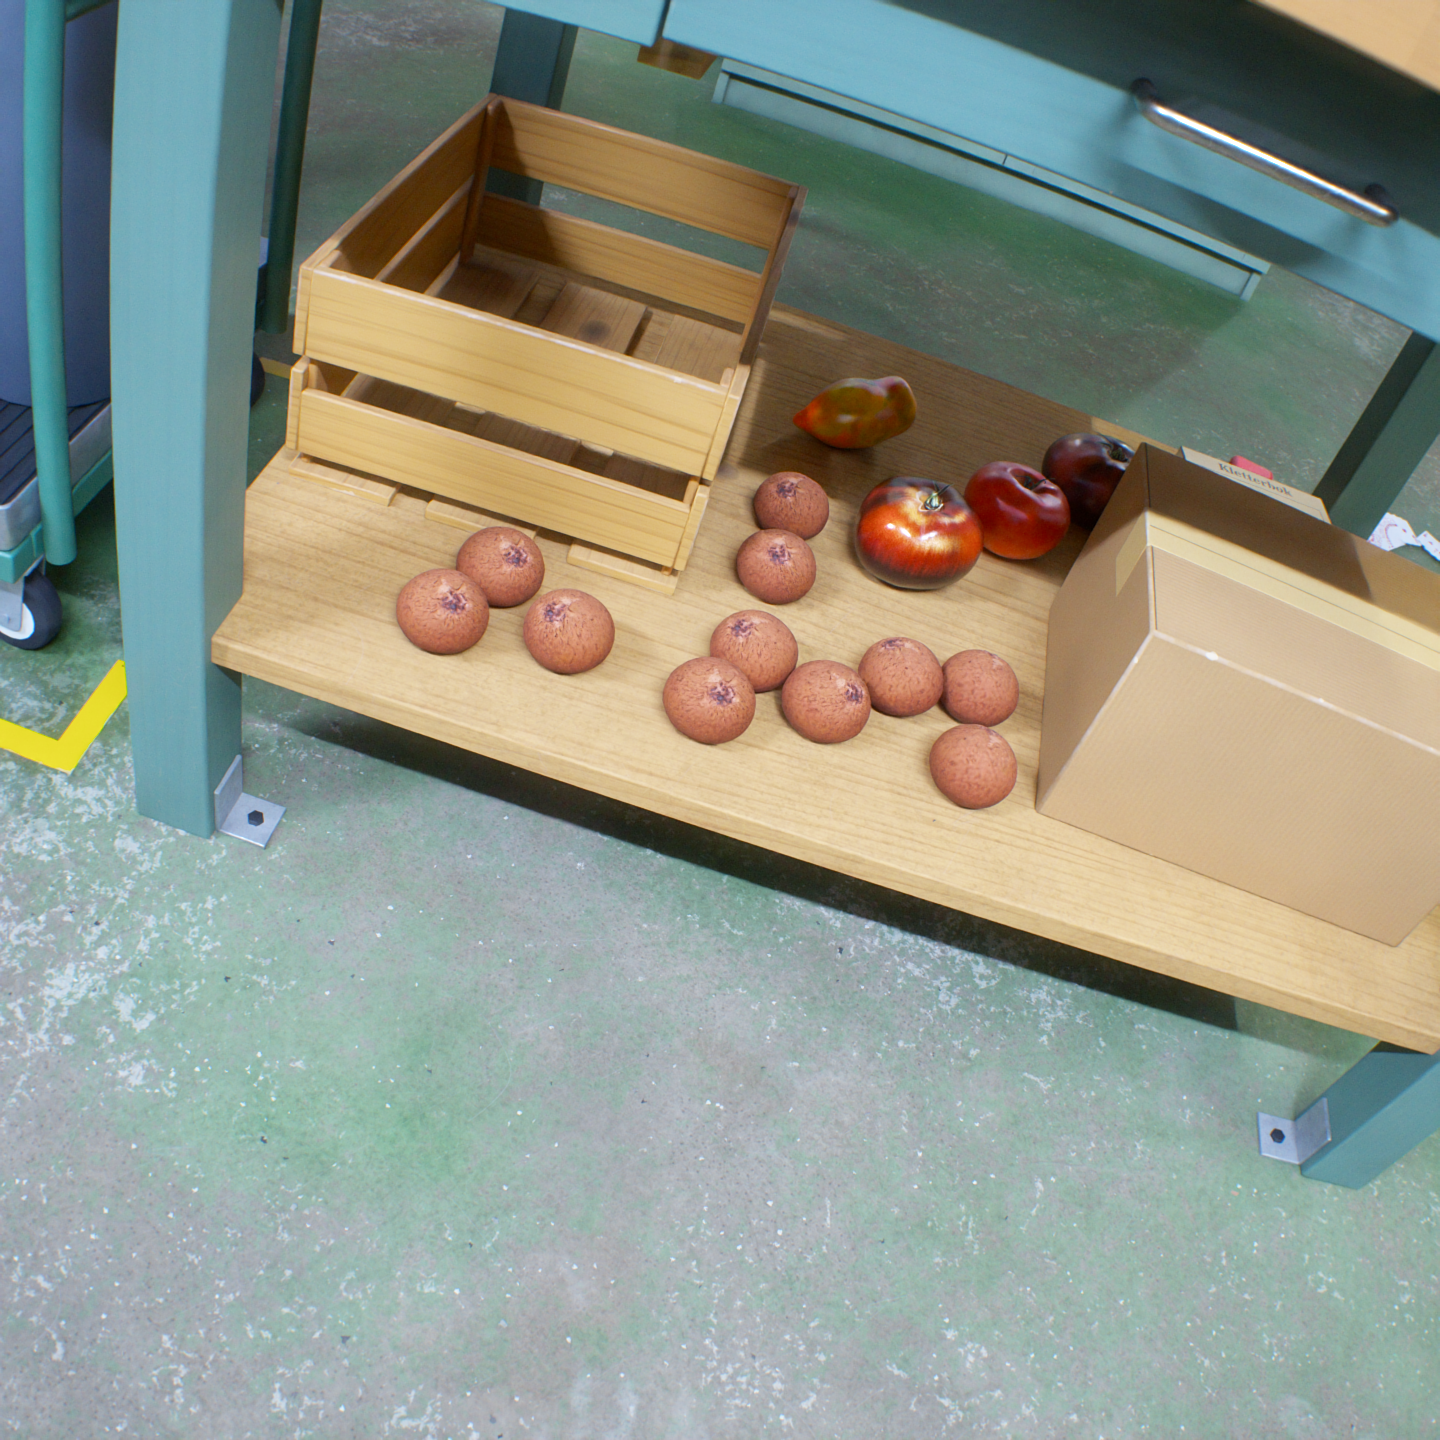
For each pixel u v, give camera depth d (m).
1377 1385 0.829
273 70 0.572
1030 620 1.027
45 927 0.817
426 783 0.998
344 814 0.956
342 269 0.851
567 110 2.047
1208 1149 0.949
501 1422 0.685
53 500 0.858
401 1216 0.757
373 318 0.810
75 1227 0.688
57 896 0.836
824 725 0.837
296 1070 0.805
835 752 0.861
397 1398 0.678
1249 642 0.778
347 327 0.817
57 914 0.827
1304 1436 0.790
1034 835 0.857
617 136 1.085
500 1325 0.726
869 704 0.852
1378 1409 0.815
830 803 0.827
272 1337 0.681
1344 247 0.504
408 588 0.807
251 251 0.636
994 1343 0.796
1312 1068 1.033
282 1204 0.740
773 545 0.926
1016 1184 0.887
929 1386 0.765
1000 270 2.034
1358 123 0.467
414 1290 0.727
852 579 0.999
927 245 2.021
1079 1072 0.971
